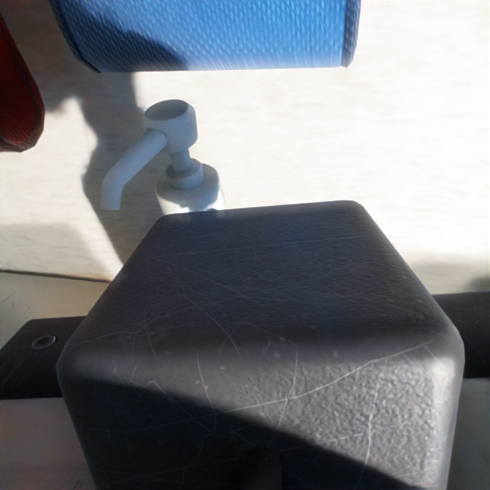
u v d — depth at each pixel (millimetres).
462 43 199
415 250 308
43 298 422
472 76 209
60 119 286
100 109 273
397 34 202
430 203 273
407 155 250
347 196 283
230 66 149
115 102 266
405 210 282
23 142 211
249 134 263
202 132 269
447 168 251
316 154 263
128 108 268
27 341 71
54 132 296
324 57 137
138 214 344
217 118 259
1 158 328
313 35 129
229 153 277
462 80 212
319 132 251
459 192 262
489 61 203
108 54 150
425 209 278
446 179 257
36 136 219
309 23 126
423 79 216
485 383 51
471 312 66
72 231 381
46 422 52
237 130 263
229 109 253
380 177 266
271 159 274
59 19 142
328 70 222
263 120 253
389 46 207
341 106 236
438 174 256
